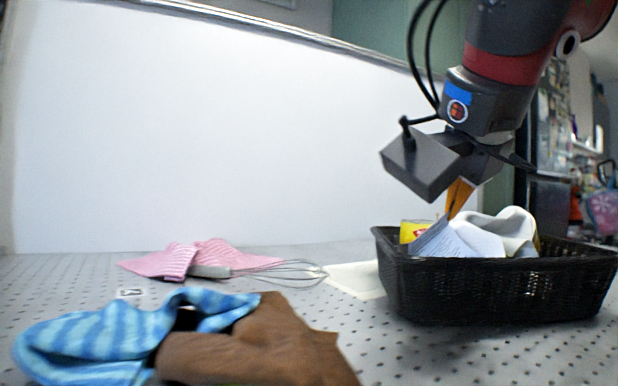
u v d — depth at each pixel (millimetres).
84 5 637
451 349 334
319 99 975
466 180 400
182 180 782
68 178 646
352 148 1042
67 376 215
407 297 411
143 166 733
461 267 384
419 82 324
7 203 578
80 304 390
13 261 533
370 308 462
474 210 1400
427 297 391
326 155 994
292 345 251
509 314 388
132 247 724
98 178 681
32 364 205
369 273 655
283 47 908
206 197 815
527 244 467
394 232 682
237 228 859
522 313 388
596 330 349
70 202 650
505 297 385
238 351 230
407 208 1177
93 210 677
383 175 1113
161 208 758
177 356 241
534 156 1725
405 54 1323
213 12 780
